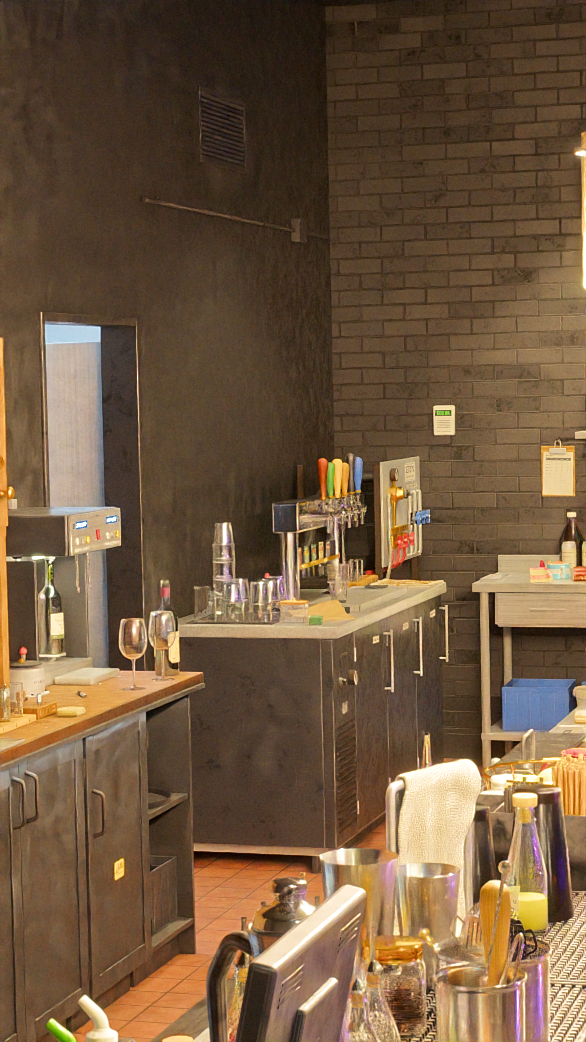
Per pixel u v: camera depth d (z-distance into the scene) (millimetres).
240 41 9426
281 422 9971
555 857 2971
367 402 10740
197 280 8887
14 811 5735
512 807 3185
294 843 8266
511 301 10508
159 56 8476
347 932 1883
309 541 10100
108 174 7966
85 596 7163
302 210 10300
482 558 10626
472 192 10529
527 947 2406
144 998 6627
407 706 9271
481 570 10631
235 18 9363
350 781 8408
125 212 8126
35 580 6771
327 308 10698
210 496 9030
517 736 10026
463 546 10648
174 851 7125
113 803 6417
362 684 8581
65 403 8403
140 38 8281
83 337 11140
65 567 7176
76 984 6145
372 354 10718
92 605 8423
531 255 10468
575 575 9956
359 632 8541
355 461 9202
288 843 8273
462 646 10680
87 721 6160
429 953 2640
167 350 8549
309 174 10412
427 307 10626
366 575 9912
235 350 9346
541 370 10488
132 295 8192
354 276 10719
